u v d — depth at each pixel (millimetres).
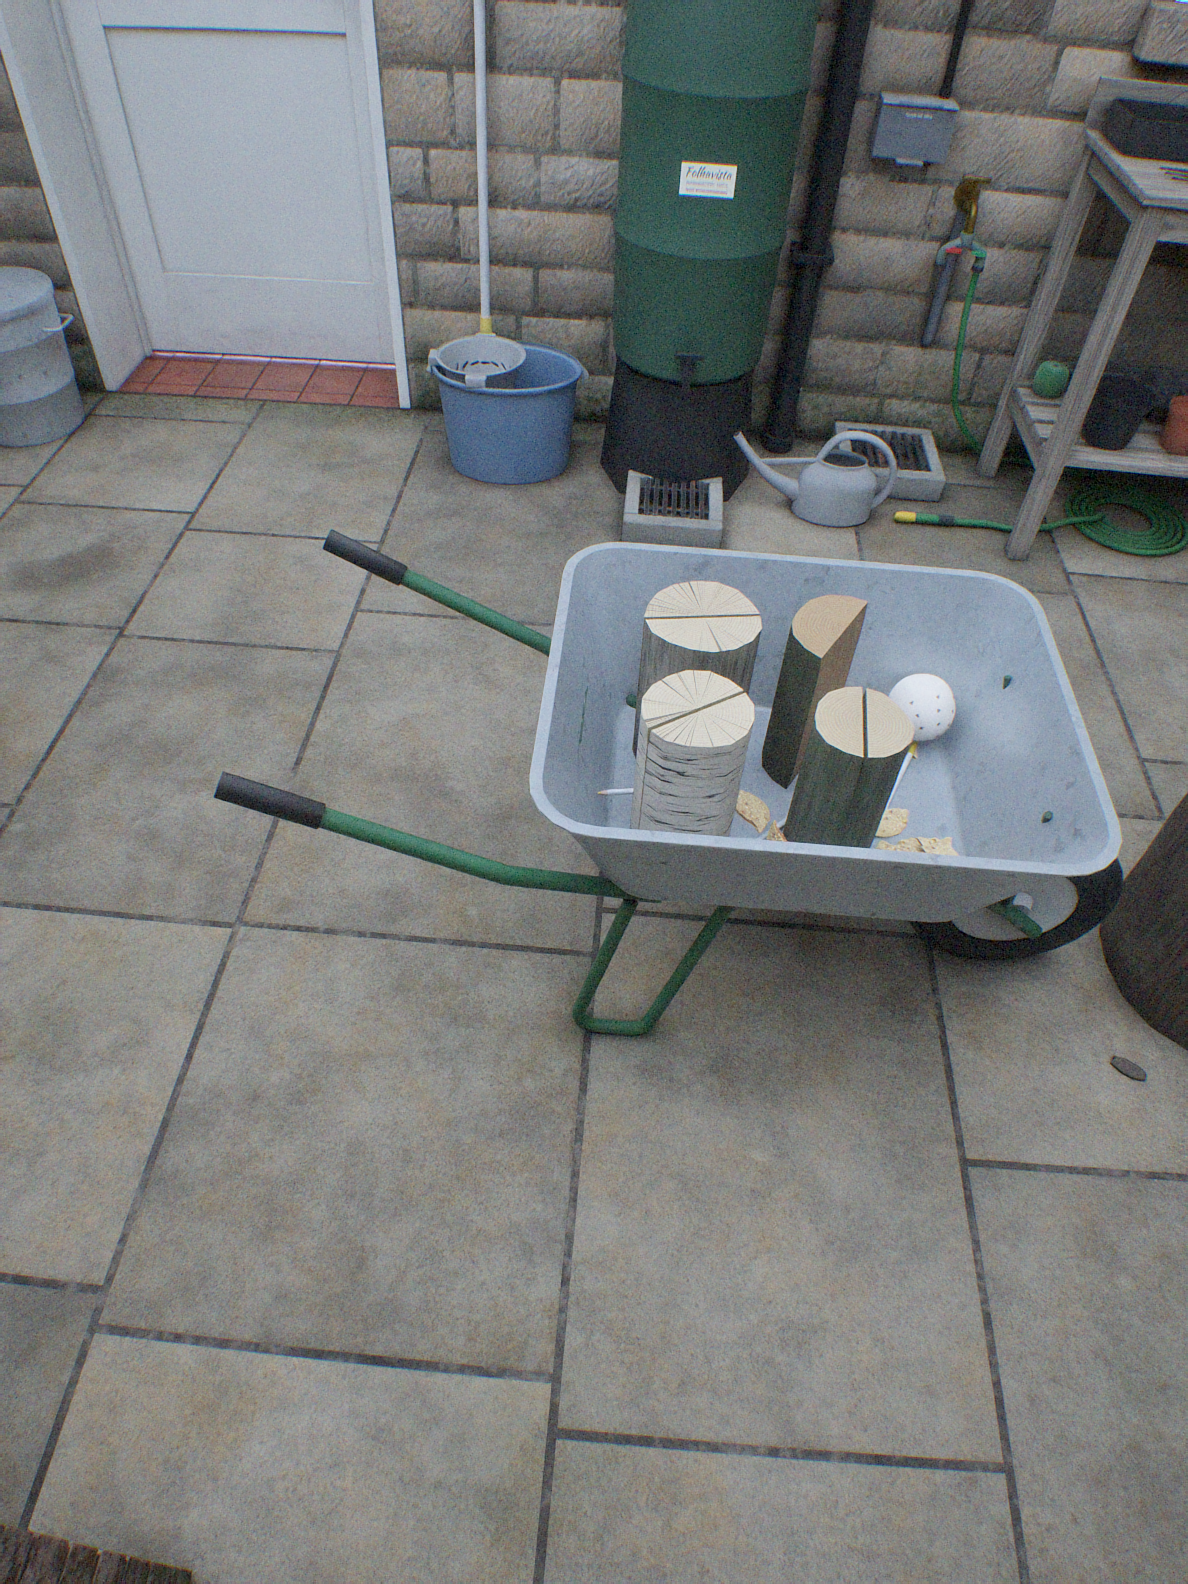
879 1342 1280
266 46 2412
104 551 2335
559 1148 1436
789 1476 1176
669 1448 1194
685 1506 1152
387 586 2288
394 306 2621
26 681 2035
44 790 1842
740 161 1956
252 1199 1368
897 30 2084
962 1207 1401
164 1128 1432
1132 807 1925
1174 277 2405
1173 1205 1409
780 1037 1570
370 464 2633
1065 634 2275
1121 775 1982
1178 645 2268
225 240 2775
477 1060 1522
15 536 2368
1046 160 2242
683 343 2238
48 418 2617
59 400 2617
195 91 2496
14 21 2208
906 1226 1381
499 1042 1543
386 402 2858
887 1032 1582
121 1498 1129
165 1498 1132
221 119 2542
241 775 1887
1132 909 1614
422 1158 1418
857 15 2002
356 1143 1428
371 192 2644
